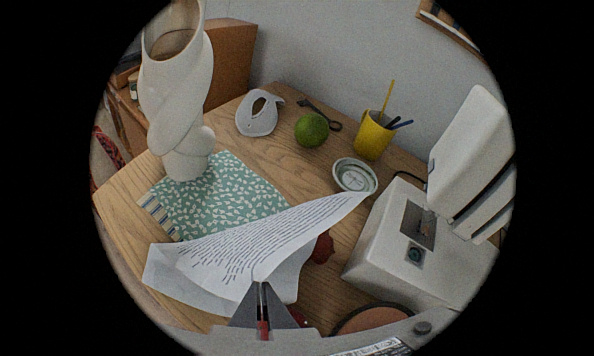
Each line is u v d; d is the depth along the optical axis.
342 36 0.497
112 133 1.197
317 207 0.239
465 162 0.134
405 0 0.346
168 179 0.312
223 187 0.335
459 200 0.149
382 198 0.335
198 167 0.318
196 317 0.191
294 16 0.518
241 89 0.645
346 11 0.444
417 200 0.302
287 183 0.376
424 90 0.469
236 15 0.594
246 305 0.079
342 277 0.268
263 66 0.681
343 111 0.638
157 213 0.267
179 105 0.209
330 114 0.575
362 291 0.271
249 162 0.387
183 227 0.269
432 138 0.529
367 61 0.508
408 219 0.270
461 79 0.390
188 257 0.177
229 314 0.207
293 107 0.552
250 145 0.417
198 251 0.187
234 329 0.054
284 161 0.411
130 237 0.225
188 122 0.233
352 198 0.249
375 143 0.439
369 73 0.526
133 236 0.229
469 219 0.151
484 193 0.139
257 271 0.123
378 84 0.531
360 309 0.195
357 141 0.471
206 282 0.143
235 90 0.626
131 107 0.531
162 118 0.207
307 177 0.398
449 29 0.294
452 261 0.234
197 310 0.198
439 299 0.193
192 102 0.221
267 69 0.681
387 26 0.419
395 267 0.215
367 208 0.382
